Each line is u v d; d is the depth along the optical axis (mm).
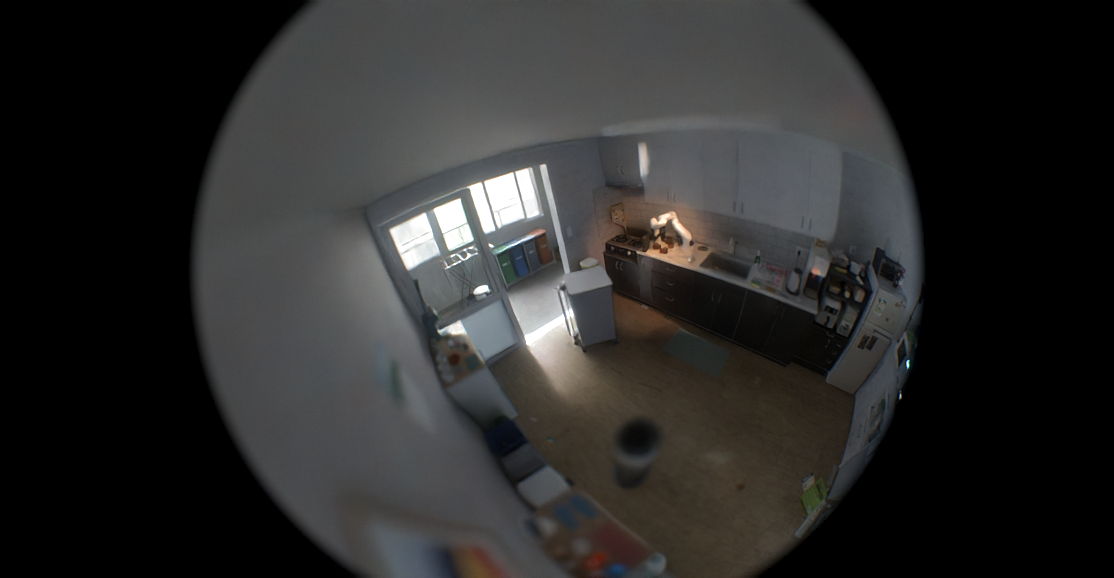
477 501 590
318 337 377
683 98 496
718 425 1404
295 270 354
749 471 866
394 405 631
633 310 3140
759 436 1092
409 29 72
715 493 860
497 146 1212
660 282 2698
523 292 4208
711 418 1497
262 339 148
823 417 741
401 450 457
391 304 1381
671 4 79
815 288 1206
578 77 304
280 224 288
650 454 796
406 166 700
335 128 148
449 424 1094
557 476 1164
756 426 1192
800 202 1128
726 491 824
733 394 1599
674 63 230
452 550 203
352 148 244
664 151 2102
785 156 1080
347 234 933
